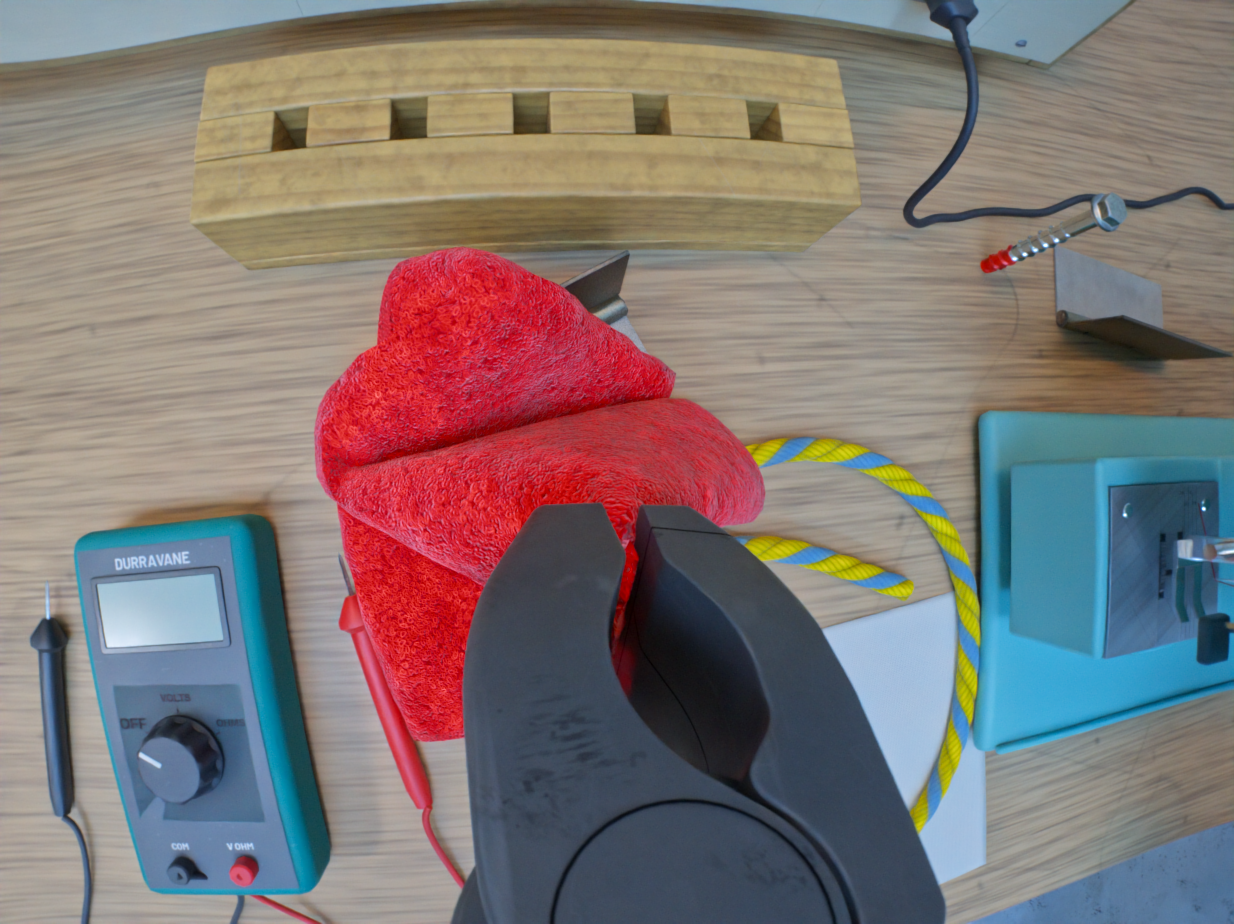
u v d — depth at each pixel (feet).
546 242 0.886
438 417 0.732
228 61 0.862
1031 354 1.026
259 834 0.743
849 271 0.982
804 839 0.267
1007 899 1.014
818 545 0.967
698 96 0.753
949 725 0.977
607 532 0.462
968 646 0.961
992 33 0.803
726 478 0.735
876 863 0.258
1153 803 1.066
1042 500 0.817
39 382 0.820
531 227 0.822
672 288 0.945
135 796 0.722
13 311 0.813
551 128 0.729
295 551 0.872
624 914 0.234
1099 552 0.712
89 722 0.821
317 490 0.877
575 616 0.371
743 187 0.756
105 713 0.719
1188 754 1.080
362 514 0.648
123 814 0.824
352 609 0.836
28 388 0.817
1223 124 1.127
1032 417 0.962
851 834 0.270
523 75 0.725
